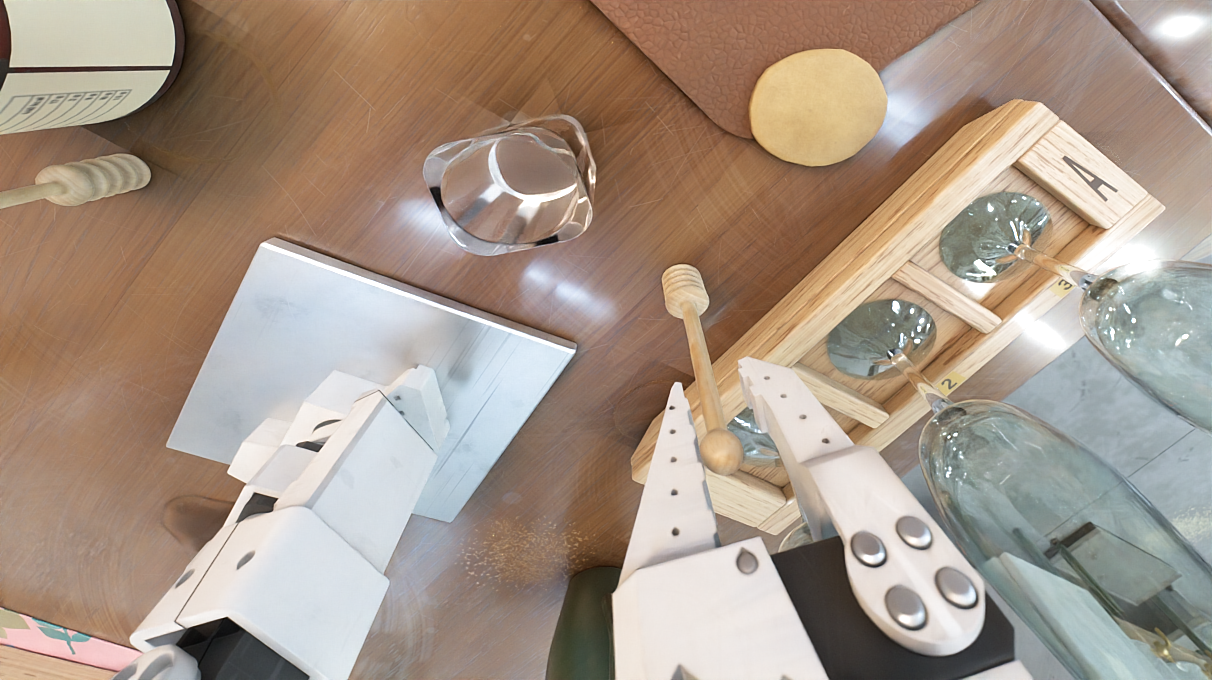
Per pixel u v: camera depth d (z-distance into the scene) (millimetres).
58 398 214
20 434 218
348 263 207
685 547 93
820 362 226
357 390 207
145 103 175
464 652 290
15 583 245
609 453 251
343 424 170
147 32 158
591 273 219
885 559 79
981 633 70
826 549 87
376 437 167
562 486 255
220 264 202
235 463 205
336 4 176
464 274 213
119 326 206
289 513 128
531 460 248
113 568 247
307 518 129
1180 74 217
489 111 193
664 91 197
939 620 68
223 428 216
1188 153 229
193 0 171
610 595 254
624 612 81
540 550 269
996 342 220
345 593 128
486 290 217
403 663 289
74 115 154
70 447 222
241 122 186
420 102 190
